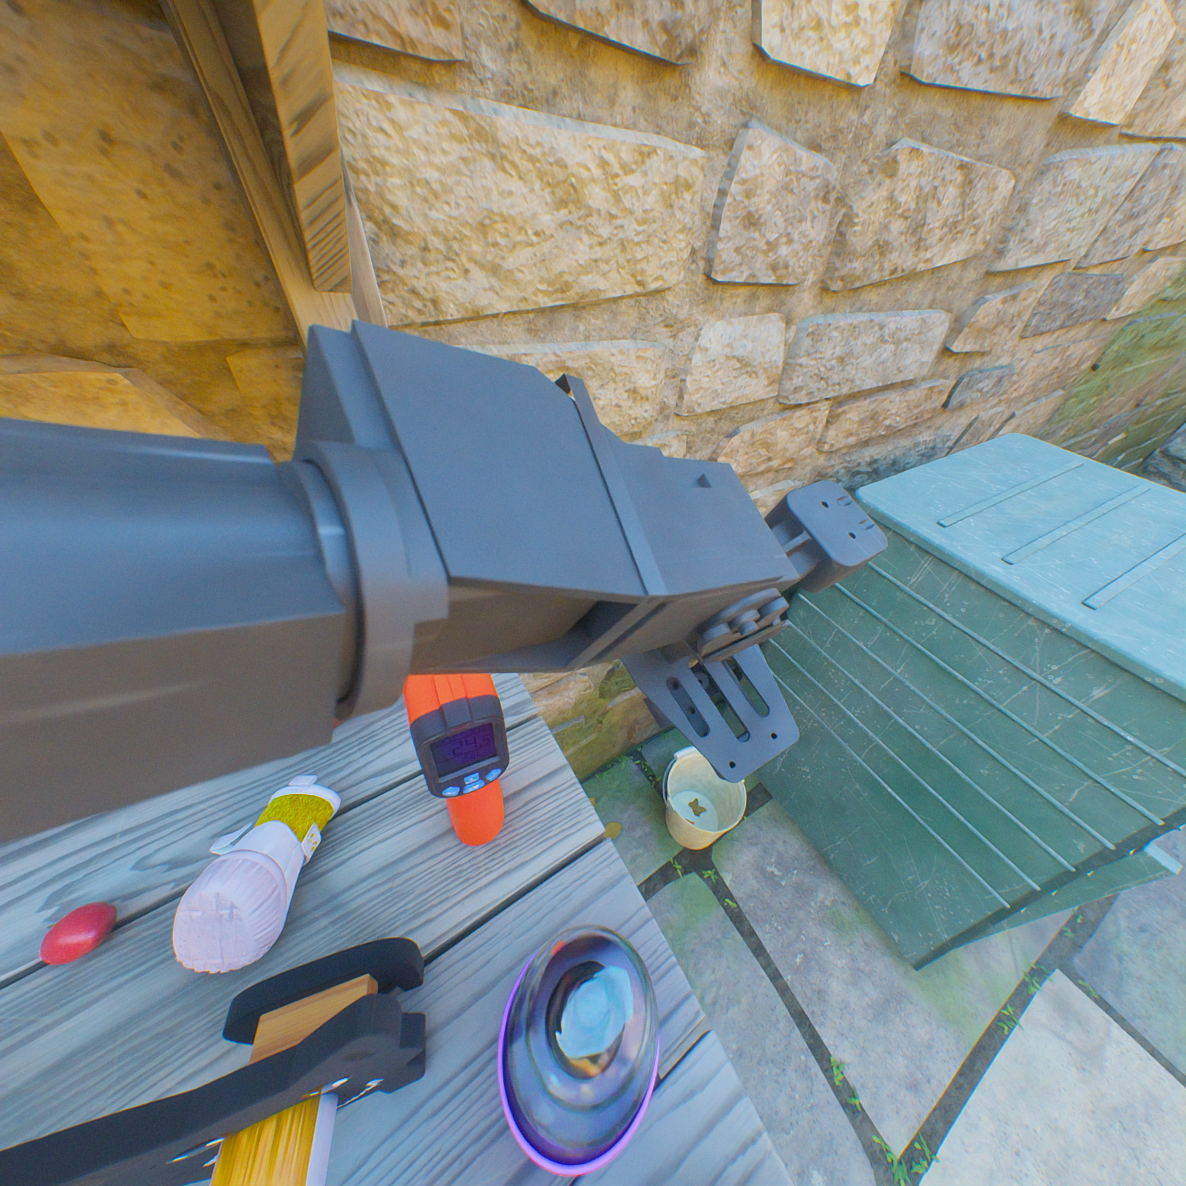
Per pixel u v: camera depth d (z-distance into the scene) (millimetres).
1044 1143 925
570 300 462
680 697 252
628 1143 260
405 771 371
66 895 309
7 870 316
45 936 280
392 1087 253
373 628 68
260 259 337
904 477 902
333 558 67
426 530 76
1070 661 682
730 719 1327
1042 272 921
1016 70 598
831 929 1082
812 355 692
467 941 304
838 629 953
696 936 1040
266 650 59
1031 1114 945
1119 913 1197
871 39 479
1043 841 778
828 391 764
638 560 100
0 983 286
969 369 1006
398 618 70
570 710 967
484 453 92
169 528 62
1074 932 1154
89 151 287
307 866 324
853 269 639
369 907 312
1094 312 1132
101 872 317
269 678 62
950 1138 908
